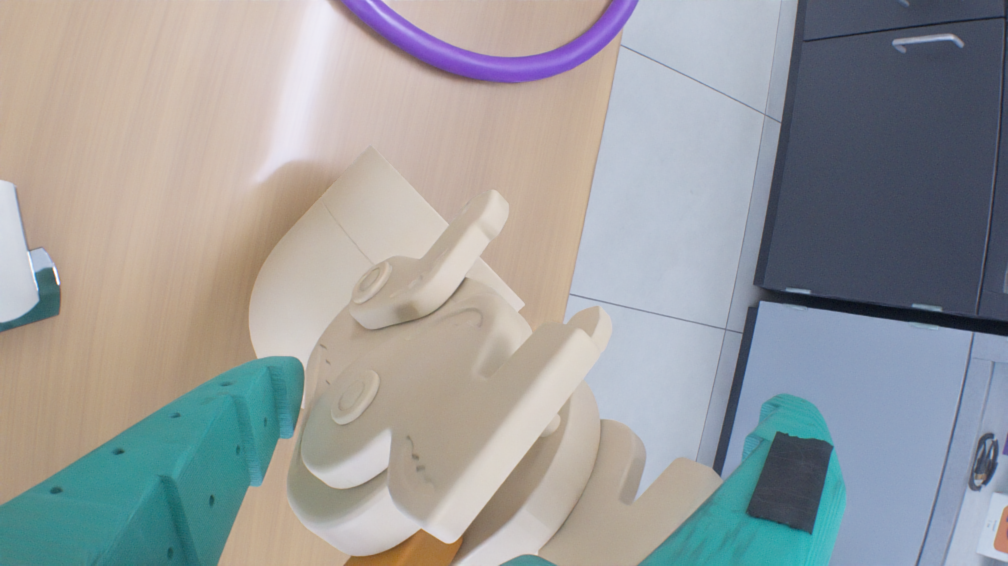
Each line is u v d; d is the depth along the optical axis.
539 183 0.222
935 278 1.038
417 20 0.199
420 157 0.203
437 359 0.096
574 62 0.217
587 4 0.225
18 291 0.147
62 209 0.158
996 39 0.993
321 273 0.147
